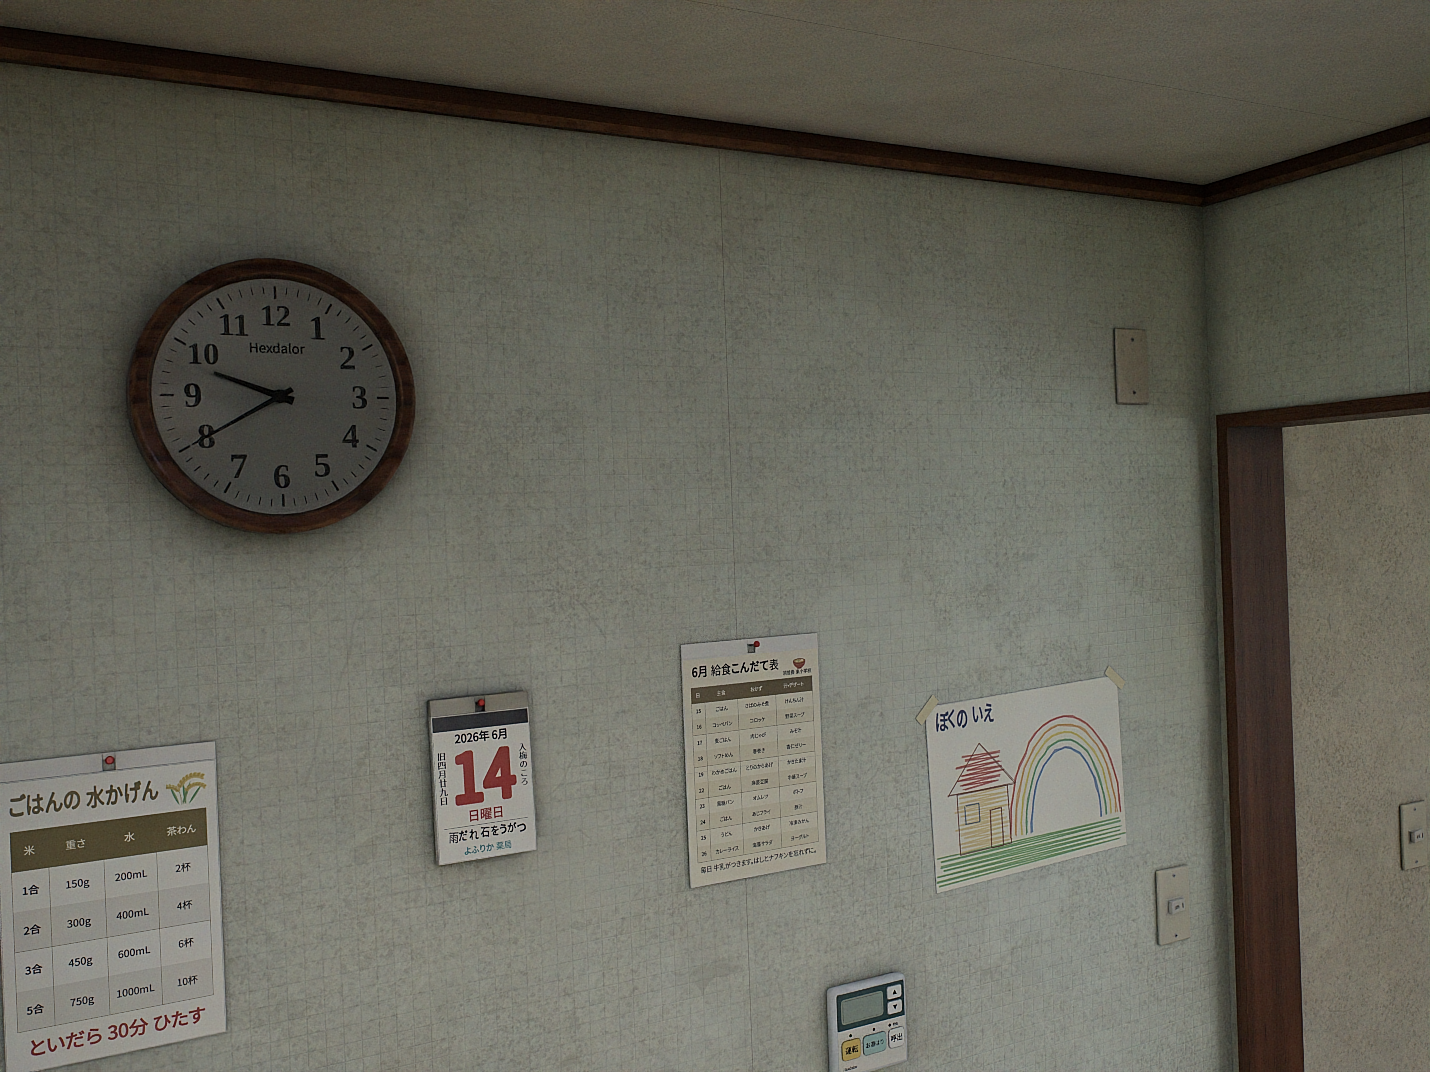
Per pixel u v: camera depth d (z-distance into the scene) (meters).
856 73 1.534
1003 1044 1.930
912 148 1.847
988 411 1.932
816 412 1.786
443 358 1.535
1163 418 2.107
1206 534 2.152
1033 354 1.976
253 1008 1.423
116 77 1.369
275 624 1.439
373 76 1.480
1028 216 1.975
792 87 1.575
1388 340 1.878
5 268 1.318
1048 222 1.994
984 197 1.934
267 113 1.442
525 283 1.585
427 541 1.523
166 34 1.340
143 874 1.368
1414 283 1.841
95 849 1.347
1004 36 1.432
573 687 1.608
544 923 1.586
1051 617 1.986
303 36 1.358
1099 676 2.032
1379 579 2.368
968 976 1.900
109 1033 1.349
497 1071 1.555
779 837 1.742
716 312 1.712
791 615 1.762
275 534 1.441
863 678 1.817
